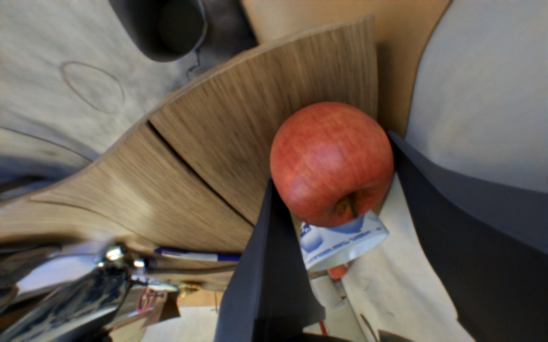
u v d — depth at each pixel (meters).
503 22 0.055
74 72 0.585
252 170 0.114
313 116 0.063
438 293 0.140
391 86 0.109
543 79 0.054
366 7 0.089
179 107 0.075
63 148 0.801
